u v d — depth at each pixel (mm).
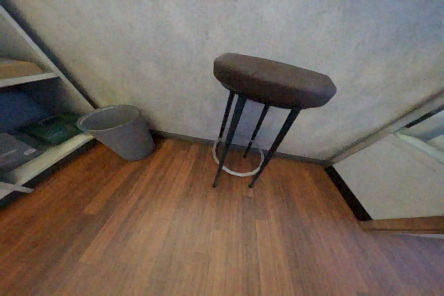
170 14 289
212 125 609
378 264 387
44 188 411
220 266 339
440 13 219
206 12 279
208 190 522
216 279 316
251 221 449
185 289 293
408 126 408
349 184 572
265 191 560
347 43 286
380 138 475
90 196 421
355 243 433
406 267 388
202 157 665
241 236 406
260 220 456
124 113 539
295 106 157
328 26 268
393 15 235
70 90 469
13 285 243
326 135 556
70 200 399
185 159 635
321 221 483
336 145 603
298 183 624
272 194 552
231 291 302
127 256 322
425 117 369
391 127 445
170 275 308
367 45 282
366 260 393
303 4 247
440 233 296
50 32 344
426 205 331
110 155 575
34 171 396
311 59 328
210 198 496
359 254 405
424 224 326
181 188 509
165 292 283
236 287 309
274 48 321
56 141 489
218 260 349
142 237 361
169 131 695
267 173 647
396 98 372
